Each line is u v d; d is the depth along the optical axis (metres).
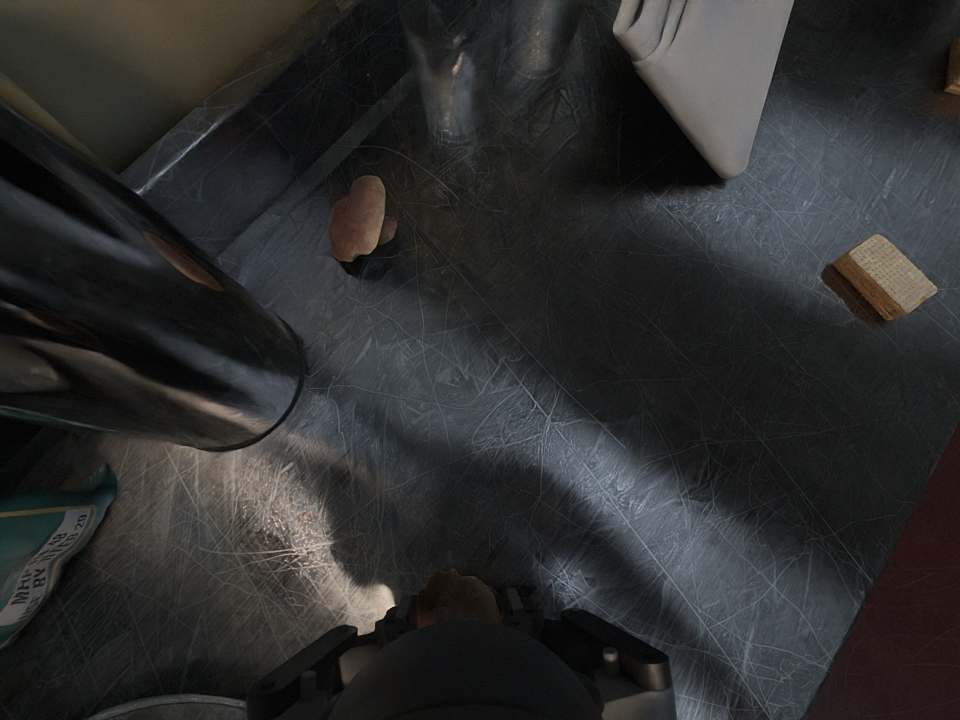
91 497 0.255
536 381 0.292
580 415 0.286
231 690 0.248
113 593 0.261
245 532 0.269
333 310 0.306
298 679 0.156
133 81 0.231
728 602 0.257
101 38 0.210
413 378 0.293
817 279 0.309
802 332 0.299
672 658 0.250
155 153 0.245
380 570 0.263
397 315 0.304
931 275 0.309
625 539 0.267
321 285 0.311
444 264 0.314
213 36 0.249
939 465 1.097
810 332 0.299
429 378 0.293
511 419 0.286
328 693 0.171
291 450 0.282
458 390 0.291
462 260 0.315
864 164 0.332
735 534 0.267
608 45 0.363
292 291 0.310
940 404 0.286
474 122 0.345
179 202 0.259
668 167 0.333
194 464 0.280
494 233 0.320
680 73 0.267
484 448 0.281
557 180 0.331
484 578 0.262
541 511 0.271
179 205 0.261
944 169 0.331
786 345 0.297
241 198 0.294
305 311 0.306
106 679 0.250
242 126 0.262
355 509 0.272
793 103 0.347
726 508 0.271
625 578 0.261
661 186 0.329
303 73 0.273
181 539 0.269
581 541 0.267
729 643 0.252
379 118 0.345
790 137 0.339
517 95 0.351
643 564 0.263
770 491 0.273
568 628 0.191
